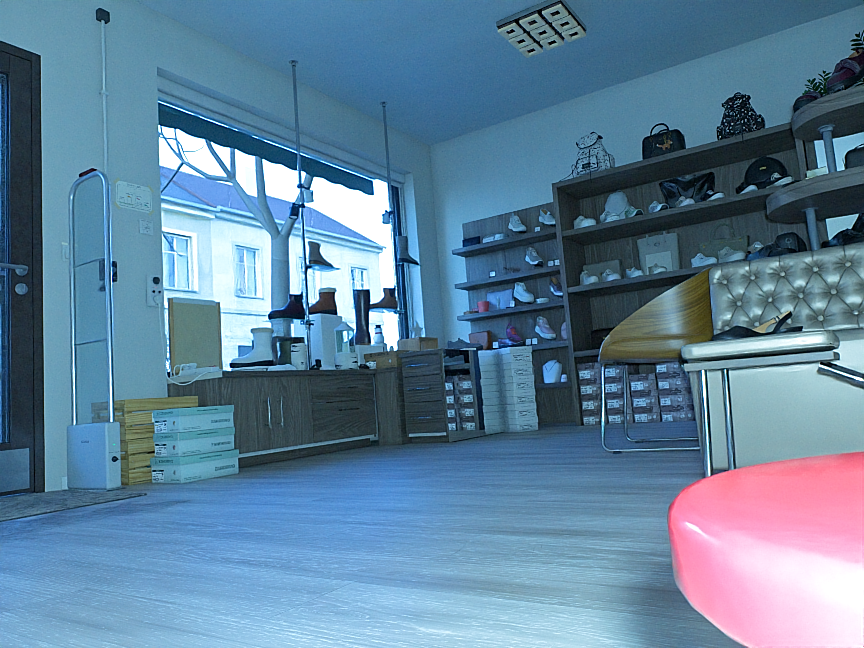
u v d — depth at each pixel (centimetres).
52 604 112.7
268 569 125.5
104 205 305.4
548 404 550.4
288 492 236.4
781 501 18.6
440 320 610.9
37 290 313.7
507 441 392.5
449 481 232.2
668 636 77.9
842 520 15.8
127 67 369.6
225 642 87.5
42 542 173.6
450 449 367.1
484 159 599.9
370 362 452.8
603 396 284.0
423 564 120.2
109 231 304.6
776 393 182.8
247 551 142.9
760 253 250.9
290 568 124.9
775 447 184.0
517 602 94.6
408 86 509.9
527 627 84.4
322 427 399.2
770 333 198.1
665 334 268.9
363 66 474.1
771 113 471.0
